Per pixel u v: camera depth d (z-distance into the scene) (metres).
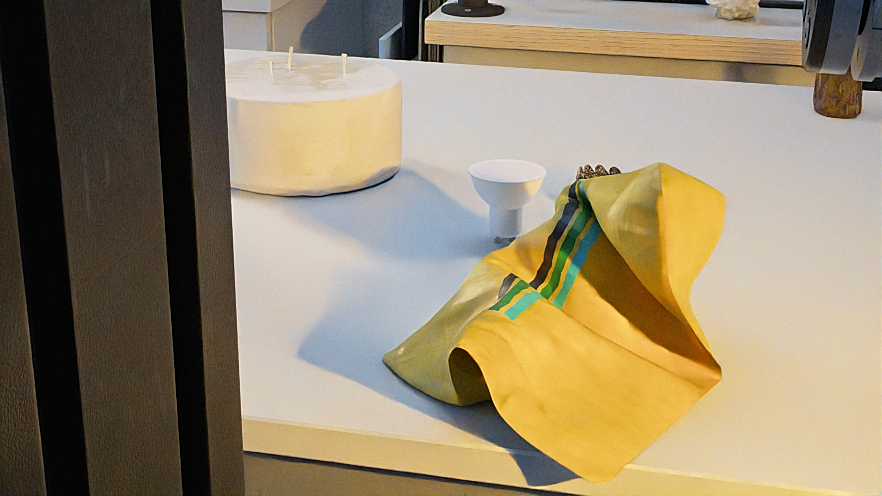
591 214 0.739
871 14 0.253
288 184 0.963
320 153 0.958
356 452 0.652
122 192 0.150
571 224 0.724
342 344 0.738
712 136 1.126
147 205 0.156
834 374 0.709
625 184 0.712
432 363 0.683
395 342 0.741
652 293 0.687
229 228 0.180
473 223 0.921
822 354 0.732
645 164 1.051
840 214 0.946
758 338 0.751
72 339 0.143
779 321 0.773
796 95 1.256
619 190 0.710
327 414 0.663
